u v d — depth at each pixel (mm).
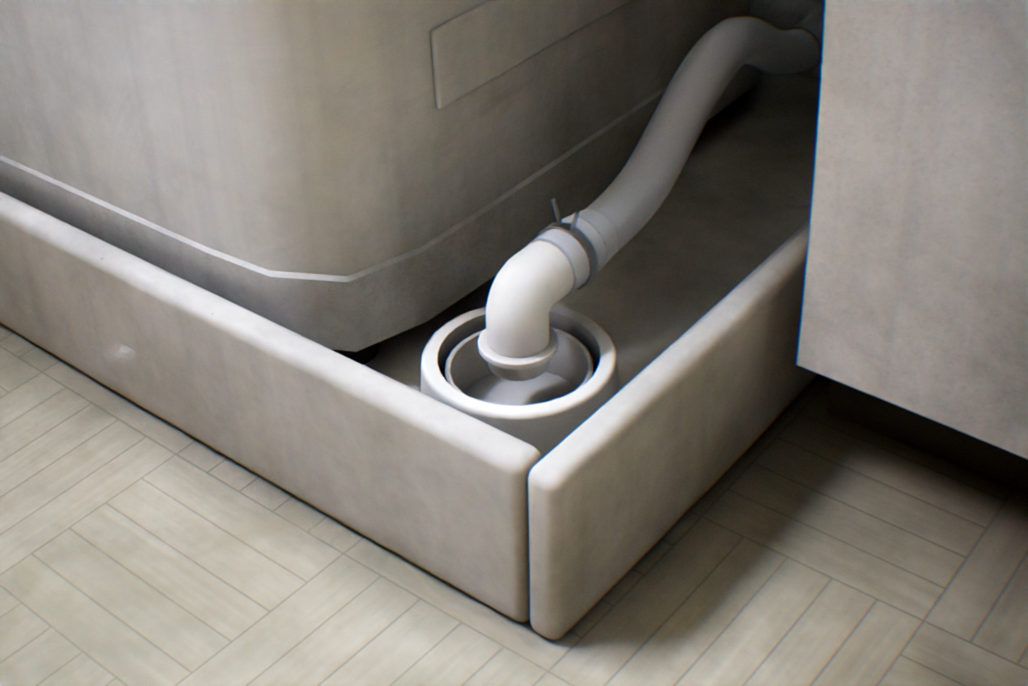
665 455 802
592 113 975
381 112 821
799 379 928
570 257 821
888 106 714
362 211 848
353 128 816
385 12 790
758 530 843
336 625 821
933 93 690
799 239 879
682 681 753
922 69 688
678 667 762
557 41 911
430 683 776
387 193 851
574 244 826
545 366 835
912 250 746
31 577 881
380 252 870
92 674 807
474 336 879
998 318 723
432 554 829
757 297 834
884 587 788
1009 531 809
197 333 901
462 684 772
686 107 883
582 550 764
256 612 837
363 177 836
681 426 805
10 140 1038
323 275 869
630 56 988
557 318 877
